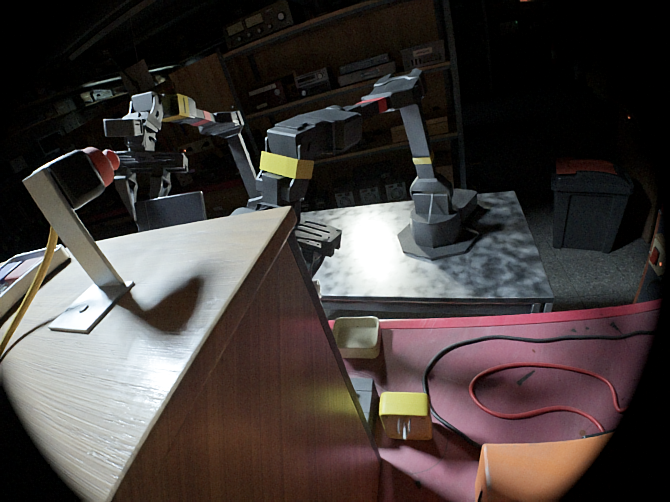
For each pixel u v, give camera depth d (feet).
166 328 0.381
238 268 0.456
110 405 0.293
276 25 4.737
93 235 8.434
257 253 0.478
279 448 0.485
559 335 1.416
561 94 14.150
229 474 0.363
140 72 7.001
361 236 3.103
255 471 0.415
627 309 1.368
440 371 1.481
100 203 7.379
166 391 0.292
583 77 14.773
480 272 2.200
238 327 0.423
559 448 0.726
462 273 2.249
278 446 0.483
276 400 0.496
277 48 5.976
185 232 0.655
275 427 0.482
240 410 0.404
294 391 0.559
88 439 0.261
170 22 15.412
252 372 0.442
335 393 0.769
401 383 1.492
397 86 1.741
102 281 0.527
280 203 1.175
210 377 0.359
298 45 5.860
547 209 6.719
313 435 0.616
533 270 2.051
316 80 5.140
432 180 2.332
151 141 1.677
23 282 0.644
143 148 1.580
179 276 0.491
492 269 2.187
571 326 1.430
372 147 5.553
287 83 5.798
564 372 1.258
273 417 0.480
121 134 1.350
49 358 0.398
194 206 1.586
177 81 6.115
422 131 2.052
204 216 1.586
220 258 0.501
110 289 0.514
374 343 1.733
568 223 5.233
